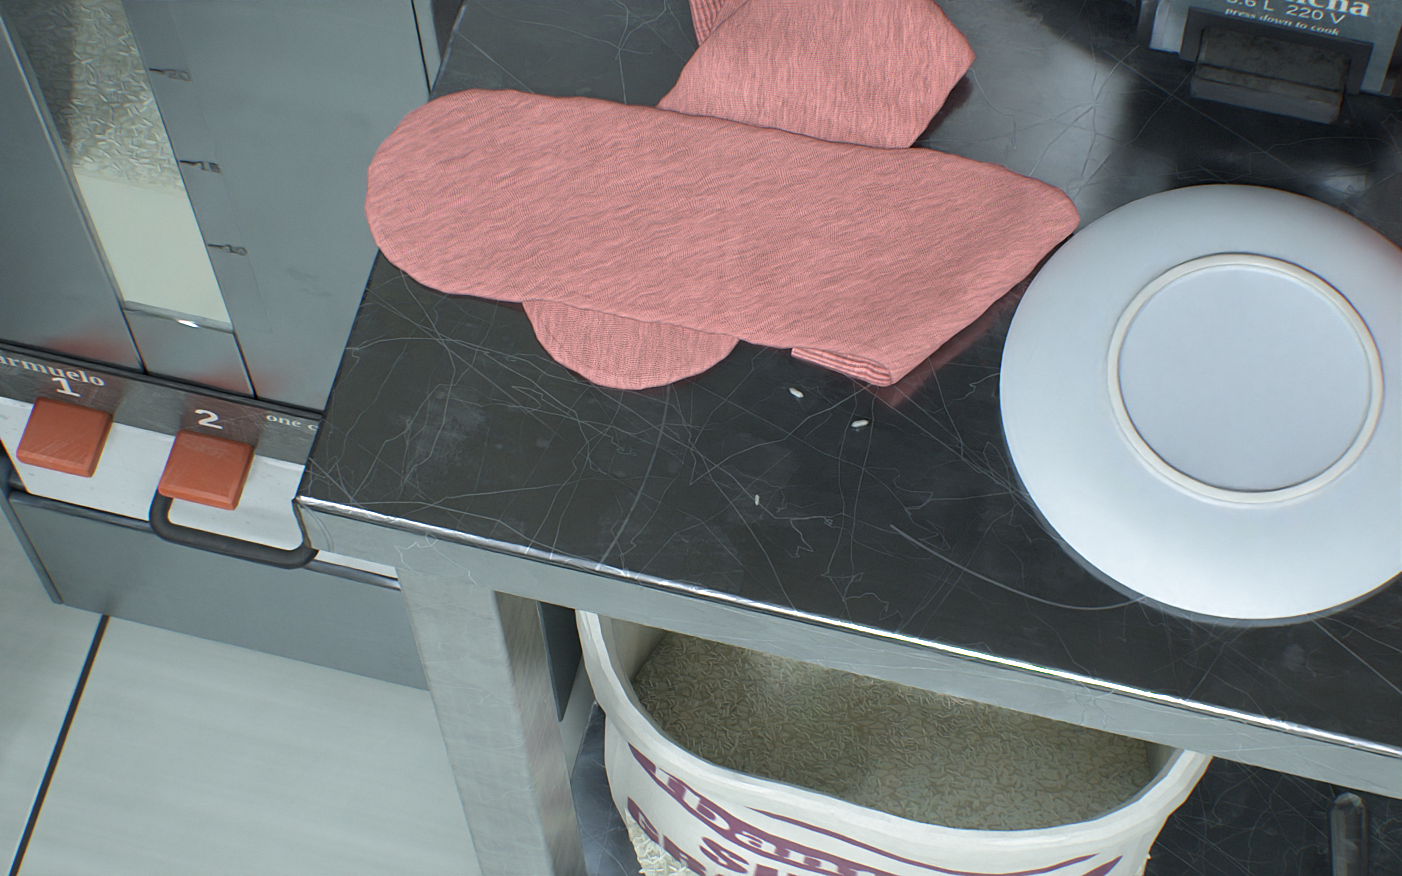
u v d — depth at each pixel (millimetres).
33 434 1646
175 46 1292
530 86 1156
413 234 1126
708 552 1072
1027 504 1078
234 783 1940
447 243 1125
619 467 1087
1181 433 1072
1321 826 1704
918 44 1141
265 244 1435
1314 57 1086
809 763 1596
